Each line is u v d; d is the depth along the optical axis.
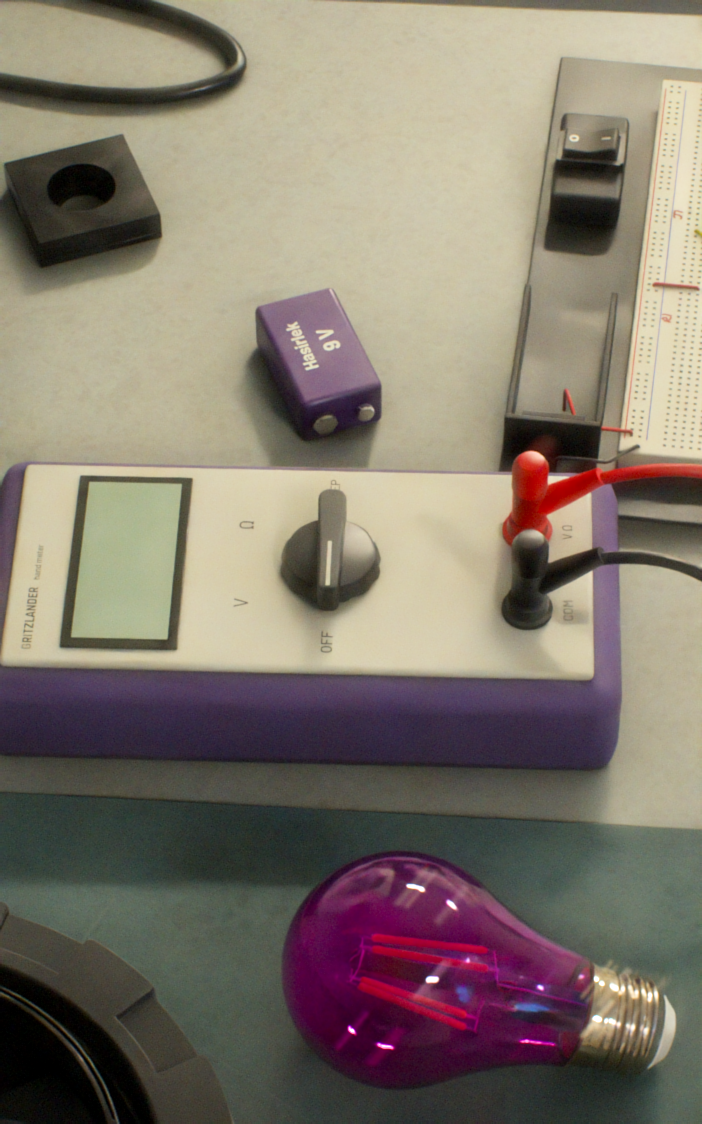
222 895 0.866
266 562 0.894
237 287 1.017
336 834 0.879
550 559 0.894
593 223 1.025
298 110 1.070
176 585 0.887
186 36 1.094
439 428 0.978
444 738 0.879
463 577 0.890
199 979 0.849
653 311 0.988
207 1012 0.843
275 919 0.861
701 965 0.851
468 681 0.870
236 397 0.986
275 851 0.875
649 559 0.858
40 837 0.879
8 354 0.999
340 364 0.972
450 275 1.020
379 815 0.883
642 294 0.993
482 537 0.899
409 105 1.071
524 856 0.874
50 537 0.900
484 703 0.869
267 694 0.870
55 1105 0.790
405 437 0.976
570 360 0.988
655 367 0.973
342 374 0.969
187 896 0.866
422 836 0.878
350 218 1.037
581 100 1.064
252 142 1.060
